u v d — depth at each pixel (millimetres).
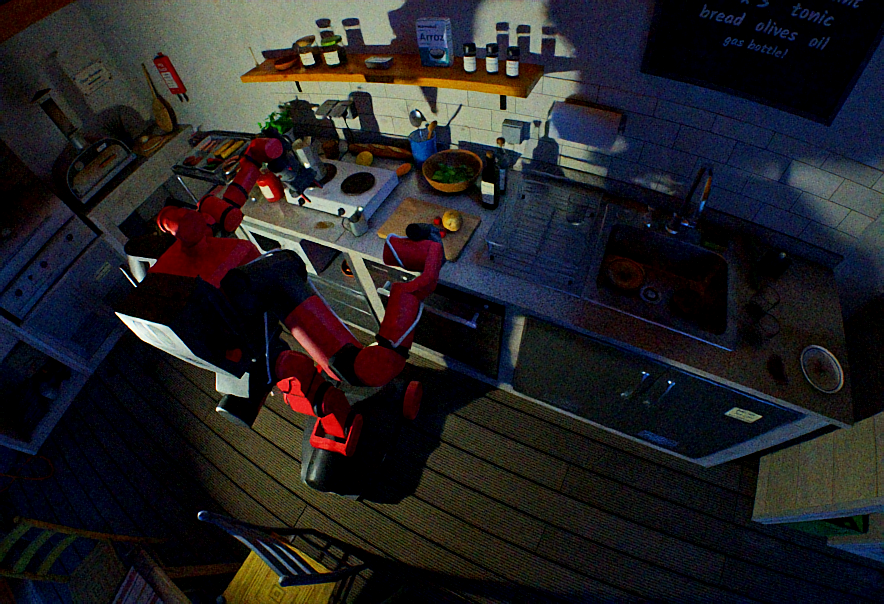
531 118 1290
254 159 1085
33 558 1548
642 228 1247
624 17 854
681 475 1499
